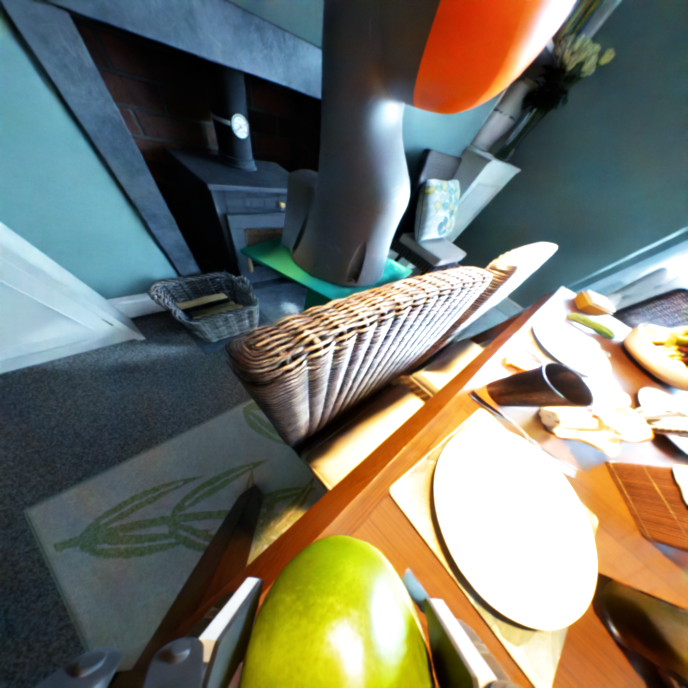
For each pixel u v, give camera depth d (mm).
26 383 737
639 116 1073
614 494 305
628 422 300
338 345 152
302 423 262
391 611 69
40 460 642
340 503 218
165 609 551
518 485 258
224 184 691
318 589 71
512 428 322
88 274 740
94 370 817
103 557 570
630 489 301
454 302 292
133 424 755
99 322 747
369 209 306
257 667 60
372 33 186
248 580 80
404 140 949
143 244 751
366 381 359
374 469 248
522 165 1438
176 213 939
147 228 715
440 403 334
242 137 712
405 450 254
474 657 55
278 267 408
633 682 190
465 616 184
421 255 1328
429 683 60
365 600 69
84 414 733
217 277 1065
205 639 54
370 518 205
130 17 395
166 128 707
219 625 59
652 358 528
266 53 518
